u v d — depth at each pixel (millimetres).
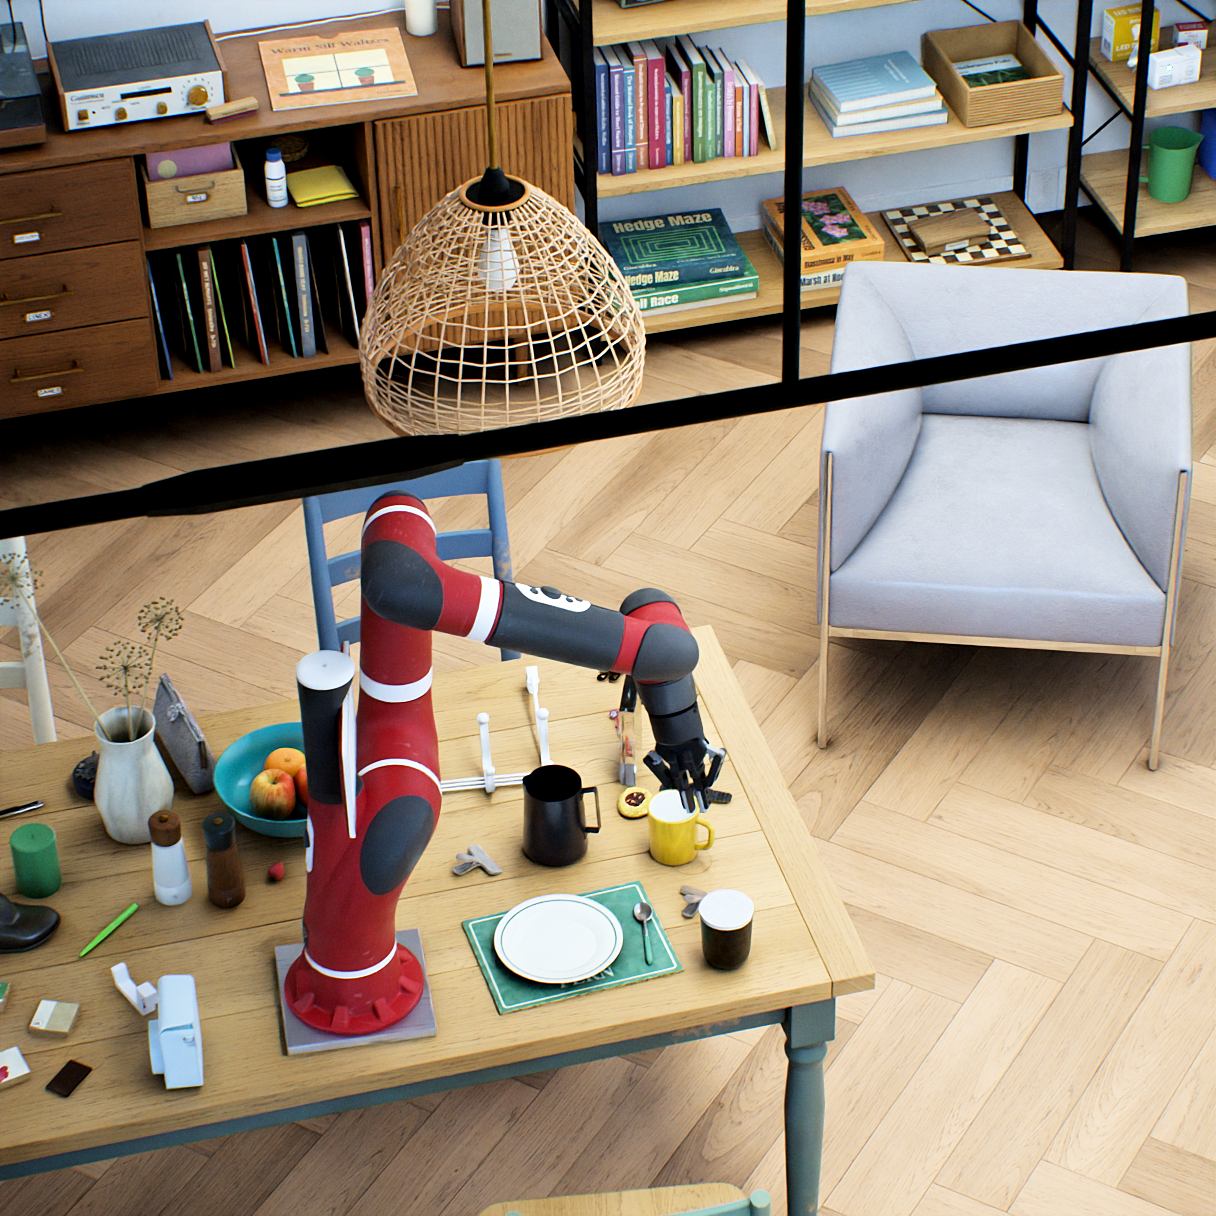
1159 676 6309
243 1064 4805
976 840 6295
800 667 6738
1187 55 7647
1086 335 2543
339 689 4521
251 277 7211
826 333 7756
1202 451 7324
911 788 6423
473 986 4925
